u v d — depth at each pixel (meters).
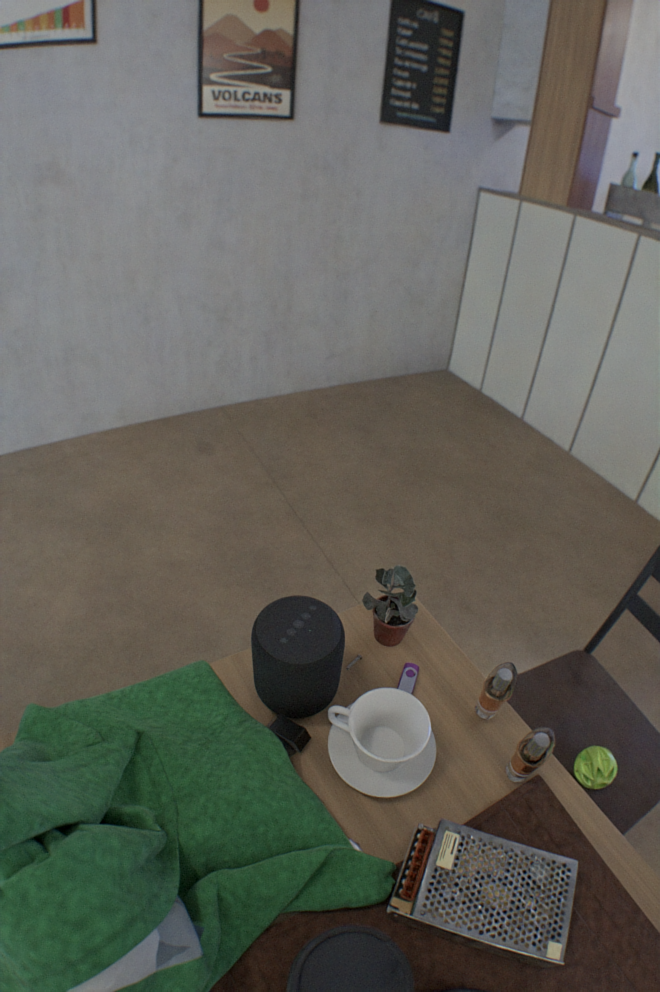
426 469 2.308
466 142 2.351
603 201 3.017
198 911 0.348
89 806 0.355
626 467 2.237
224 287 2.287
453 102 2.161
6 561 1.675
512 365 2.750
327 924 0.380
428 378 3.120
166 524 1.901
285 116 1.900
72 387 2.208
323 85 1.891
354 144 2.125
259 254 2.267
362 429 2.552
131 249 1.979
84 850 0.294
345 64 1.865
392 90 2.019
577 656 0.984
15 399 2.097
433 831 0.436
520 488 2.244
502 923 0.349
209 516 1.955
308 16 1.669
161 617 1.555
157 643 1.476
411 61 1.959
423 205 2.484
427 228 2.581
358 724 0.514
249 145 1.932
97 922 0.263
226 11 1.533
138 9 1.403
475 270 2.789
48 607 1.537
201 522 1.924
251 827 0.413
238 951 0.350
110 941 0.260
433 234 2.621
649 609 0.856
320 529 1.939
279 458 2.299
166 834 0.400
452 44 1.970
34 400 2.147
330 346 2.765
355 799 0.483
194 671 0.583
